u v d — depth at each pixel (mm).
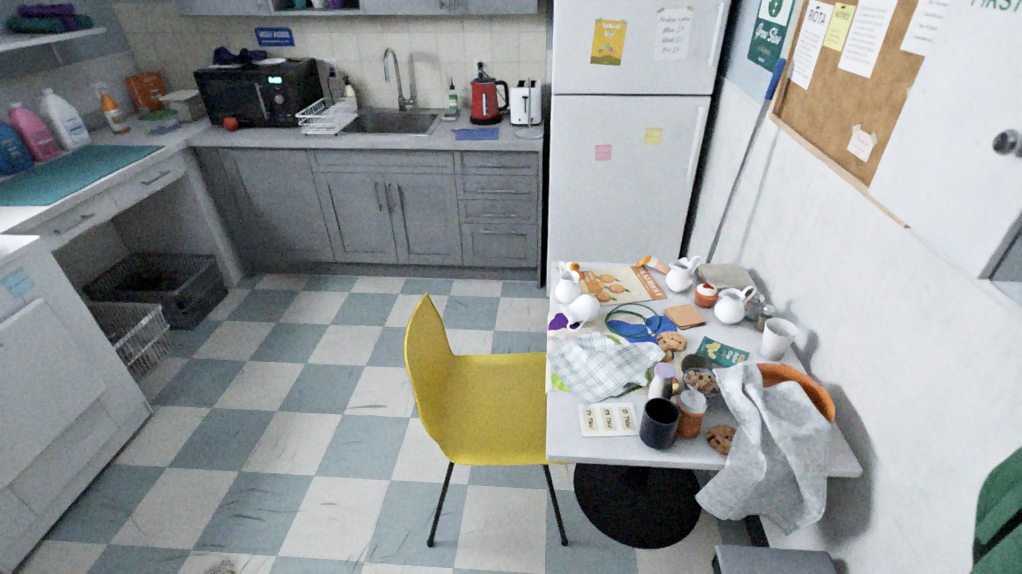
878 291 1078
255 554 1652
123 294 2509
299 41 2771
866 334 1114
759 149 1724
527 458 1405
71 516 1770
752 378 1201
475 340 2544
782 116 1528
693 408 1076
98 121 2659
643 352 1351
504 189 2581
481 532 1704
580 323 1491
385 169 2556
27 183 2017
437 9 2335
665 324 1483
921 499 937
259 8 2355
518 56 2735
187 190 2620
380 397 2226
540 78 2792
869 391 1098
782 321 1344
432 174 2553
